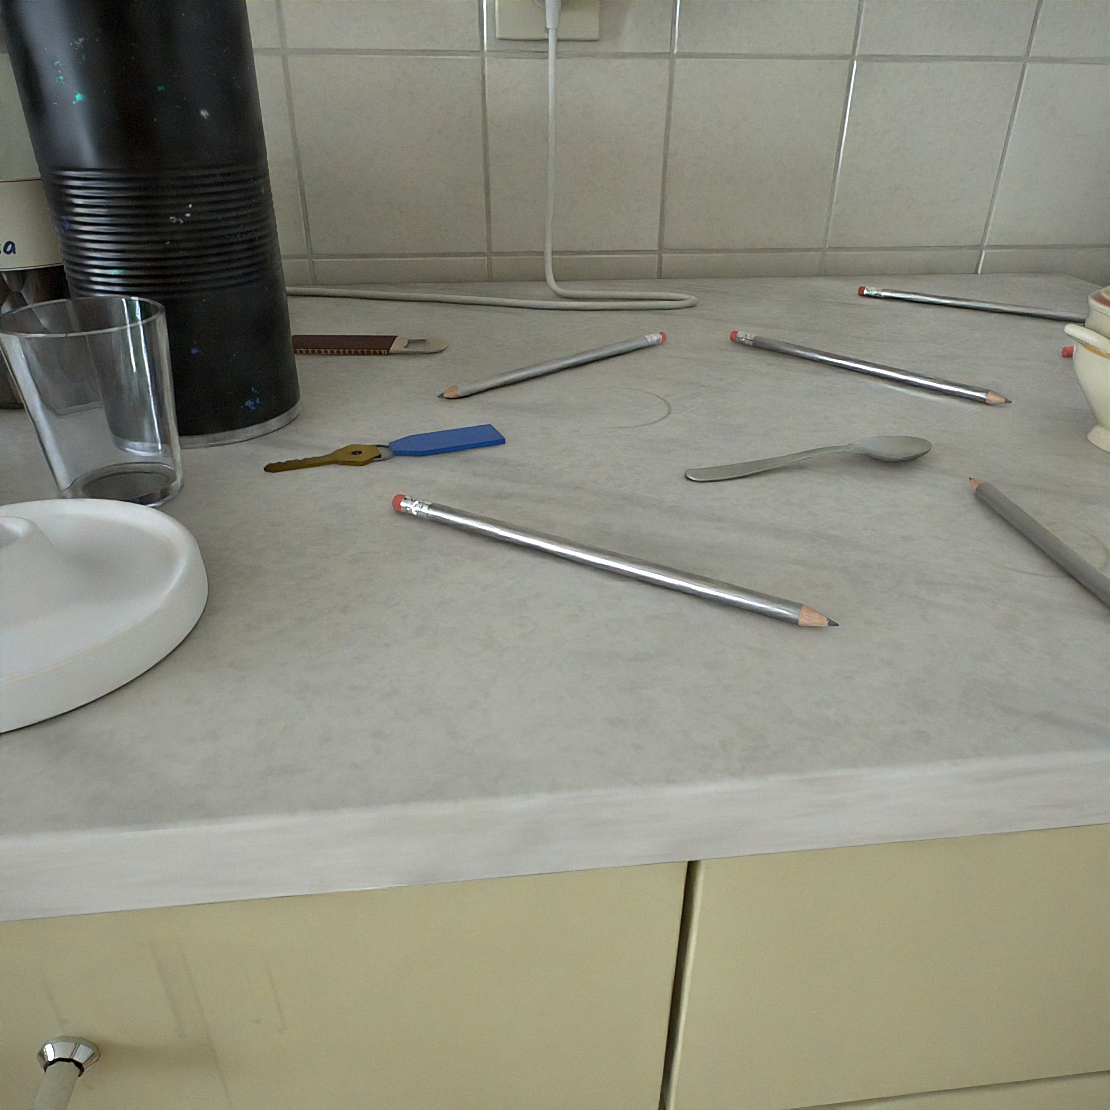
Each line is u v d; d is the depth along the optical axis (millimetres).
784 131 736
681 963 302
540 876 262
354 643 289
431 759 242
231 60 378
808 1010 312
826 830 248
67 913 229
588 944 280
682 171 742
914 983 311
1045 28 721
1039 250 812
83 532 329
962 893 290
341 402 490
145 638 271
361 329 622
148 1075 286
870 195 770
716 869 270
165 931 255
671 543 351
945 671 279
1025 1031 335
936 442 446
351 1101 306
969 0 704
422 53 679
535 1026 298
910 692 269
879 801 245
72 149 366
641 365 554
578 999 293
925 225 788
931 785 244
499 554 342
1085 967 319
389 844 231
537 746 247
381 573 329
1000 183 778
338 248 740
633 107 713
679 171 742
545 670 277
